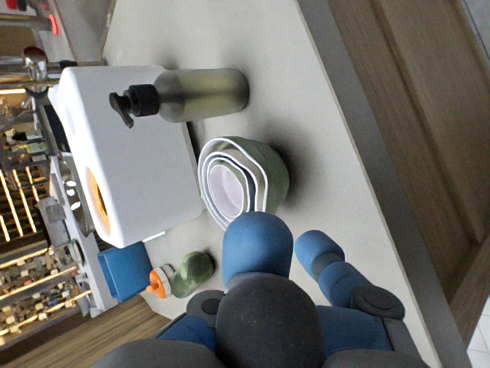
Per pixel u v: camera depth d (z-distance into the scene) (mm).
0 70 501
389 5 429
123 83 348
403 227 243
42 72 525
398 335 101
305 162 274
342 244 265
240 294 55
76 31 823
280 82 271
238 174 257
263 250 86
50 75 549
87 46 830
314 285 308
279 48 261
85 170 397
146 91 244
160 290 607
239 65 307
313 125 255
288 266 94
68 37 807
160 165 372
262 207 255
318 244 162
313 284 309
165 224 376
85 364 750
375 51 381
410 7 519
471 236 402
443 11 653
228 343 51
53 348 779
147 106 245
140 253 751
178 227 552
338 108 233
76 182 705
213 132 378
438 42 565
